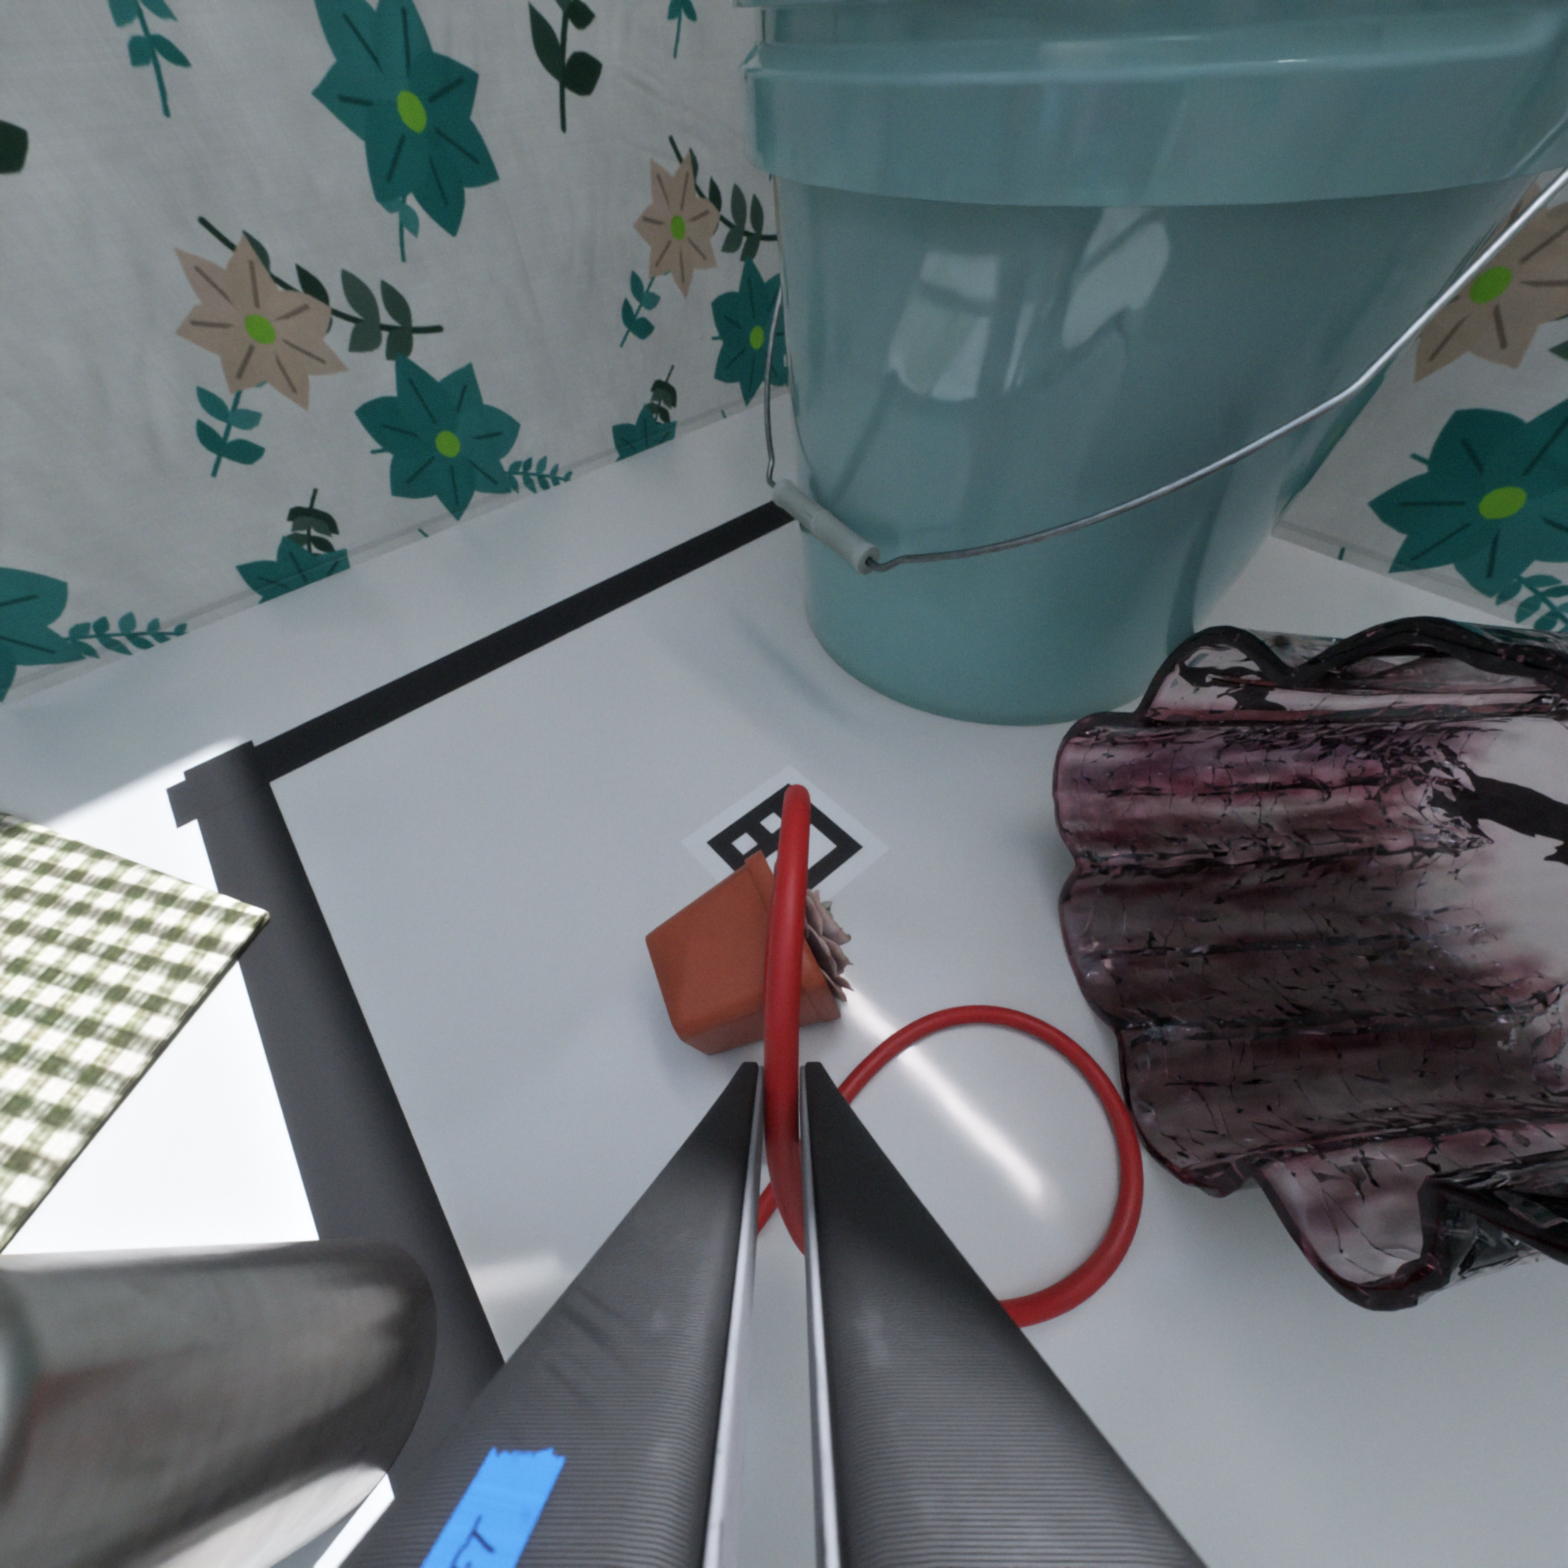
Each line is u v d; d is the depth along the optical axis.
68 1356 0.103
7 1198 0.219
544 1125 0.230
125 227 0.315
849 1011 0.250
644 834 0.309
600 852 0.303
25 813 0.337
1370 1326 0.185
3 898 0.295
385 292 0.394
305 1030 0.256
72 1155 0.228
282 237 0.352
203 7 0.293
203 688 0.395
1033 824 0.301
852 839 0.300
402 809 0.326
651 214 0.465
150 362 0.348
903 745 0.337
